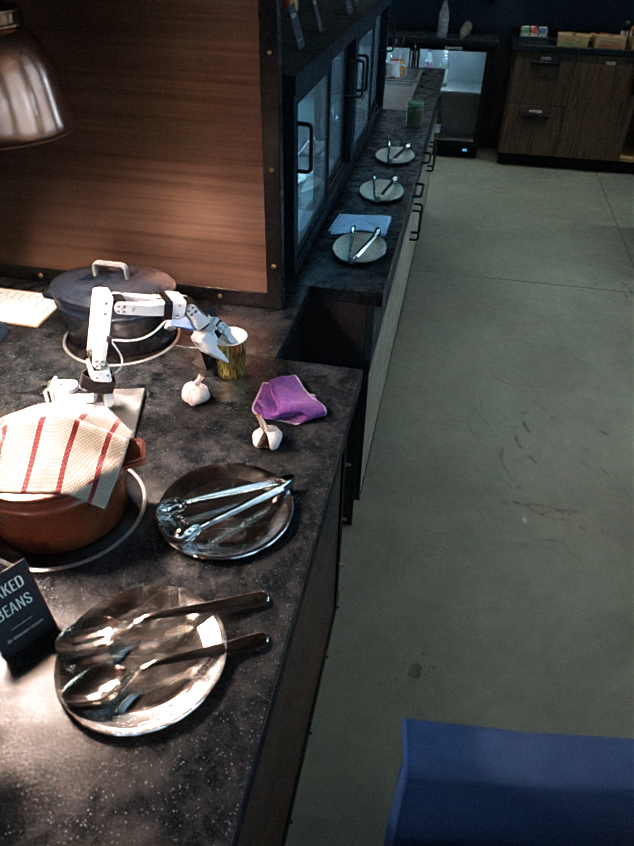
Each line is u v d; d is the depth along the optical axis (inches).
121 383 56.83
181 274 67.70
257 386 56.88
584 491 99.09
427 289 150.31
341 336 75.00
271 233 62.93
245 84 55.72
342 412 54.21
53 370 58.18
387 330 100.76
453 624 80.27
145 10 53.89
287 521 43.78
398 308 122.81
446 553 89.06
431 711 71.55
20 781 31.14
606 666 76.24
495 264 161.56
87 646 36.14
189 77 56.27
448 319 139.58
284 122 63.66
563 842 46.00
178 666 35.82
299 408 52.57
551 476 101.57
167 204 63.48
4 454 39.23
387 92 149.19
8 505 38.51
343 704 71.97
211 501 45.70
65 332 63.30
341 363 77.14
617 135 211.15
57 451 39.72
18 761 31.86
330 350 76.39
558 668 75.91
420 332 135.09
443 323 138.19
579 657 77.08
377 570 86.55
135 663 35.91
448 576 86.00
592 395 118.74
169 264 67.29
